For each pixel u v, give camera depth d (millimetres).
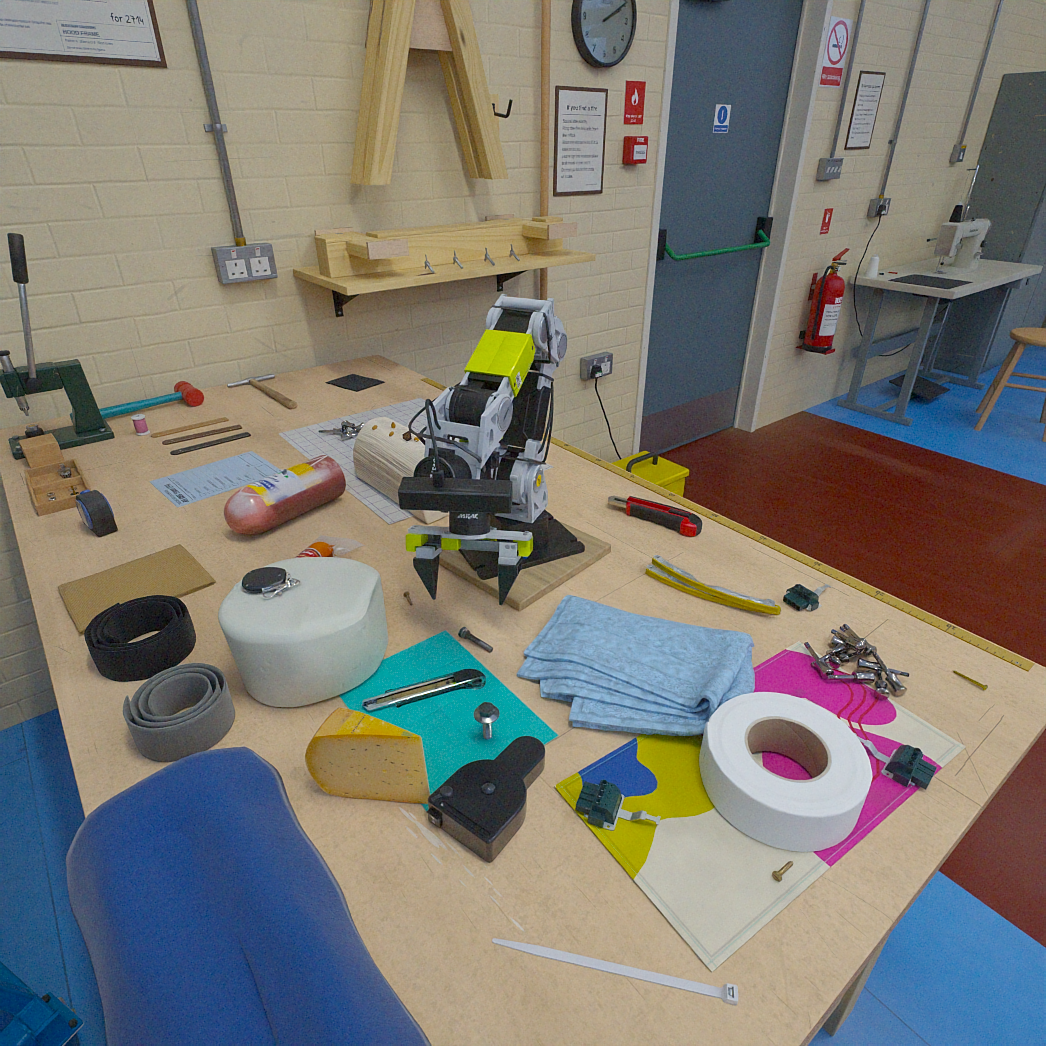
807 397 3988
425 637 901
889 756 723
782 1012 515
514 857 626
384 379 1861
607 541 1113
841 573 1027
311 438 1496
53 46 1386
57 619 937
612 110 2318
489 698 801
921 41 3288
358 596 792
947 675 835
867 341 3826
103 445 1467
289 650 736
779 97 2959
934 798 680
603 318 2684
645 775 702
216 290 1764
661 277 2943
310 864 583
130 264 1623
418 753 637
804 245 3352
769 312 3399
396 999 500
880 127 3359
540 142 2191
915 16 3179
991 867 1507
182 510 1210
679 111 2635
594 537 1093
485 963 546
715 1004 519
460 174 2062
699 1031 504
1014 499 3028
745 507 2970
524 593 960
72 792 1687
